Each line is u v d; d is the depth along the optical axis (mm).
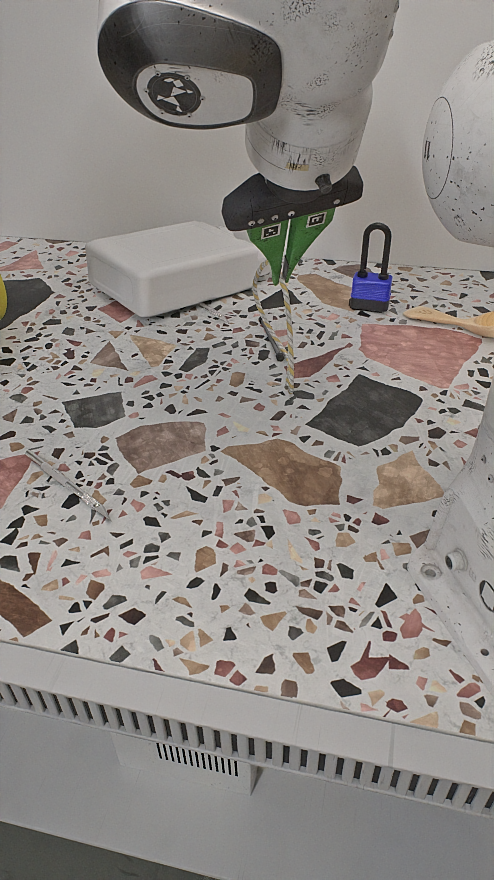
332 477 625
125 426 697
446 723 429
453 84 308
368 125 904
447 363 785
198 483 622
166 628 492
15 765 1022
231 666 466
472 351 807
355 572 532
